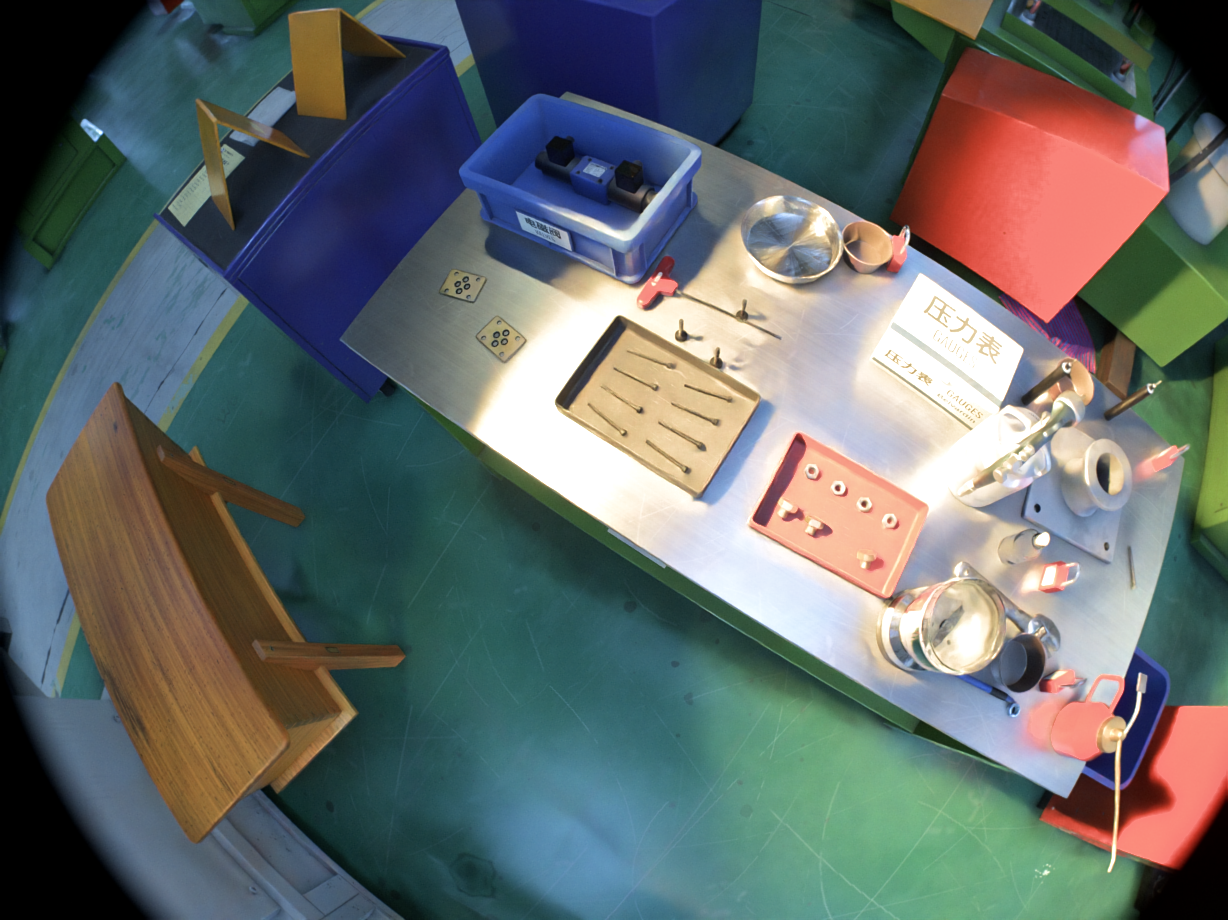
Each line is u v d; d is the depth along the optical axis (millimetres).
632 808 1385
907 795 1341
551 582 1558
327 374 1766
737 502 758
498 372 823
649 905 1300
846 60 2062
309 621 1554
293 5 2618
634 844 1356
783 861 1317
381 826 1382
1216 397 1541
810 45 2095
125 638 805
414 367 834
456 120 1247
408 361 838
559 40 1286
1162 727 945
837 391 790
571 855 1352
